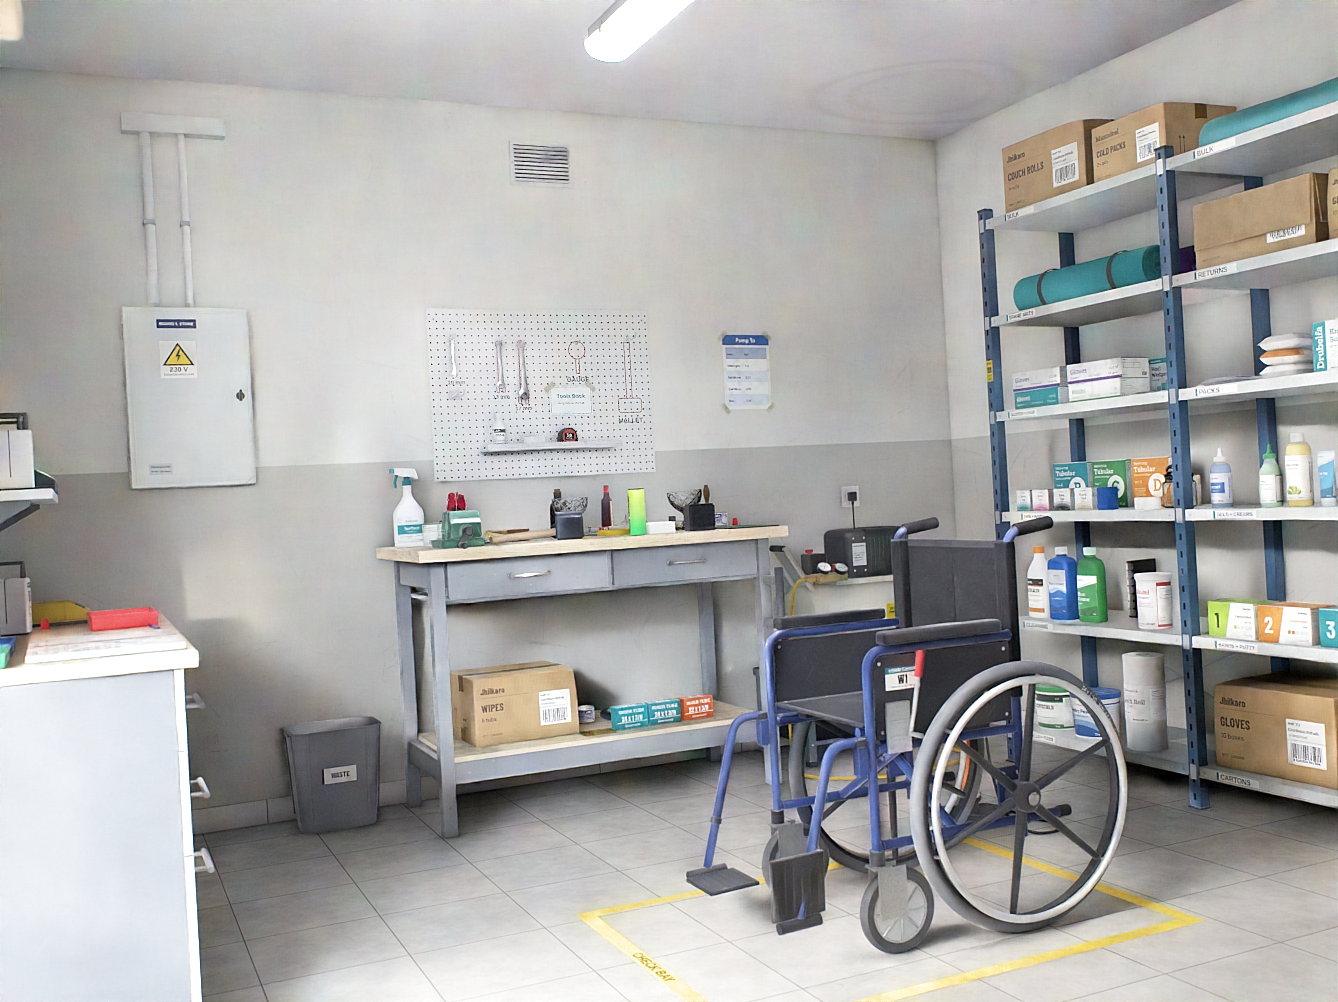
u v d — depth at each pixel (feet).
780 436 16.956
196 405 13.578
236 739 14.036
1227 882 10.358
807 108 16.249
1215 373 13.850
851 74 14.996
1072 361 15.587
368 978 9.282
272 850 12.978
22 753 7.646
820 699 10.435
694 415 16.439
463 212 15.237
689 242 16.468
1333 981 8.286
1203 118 13.034
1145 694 13.363
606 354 15.877
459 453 15.074
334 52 13.349
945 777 11.121
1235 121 11.922
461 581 13.189
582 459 15.712
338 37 12.933
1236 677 13.797
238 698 14.055
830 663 10.699
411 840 13.069
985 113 16.913
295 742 13.476
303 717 14.336
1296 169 12.814
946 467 18.055
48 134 13.404
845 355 17.405
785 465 16.977
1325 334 11.281
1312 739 11.590
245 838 13.522
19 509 9.387
